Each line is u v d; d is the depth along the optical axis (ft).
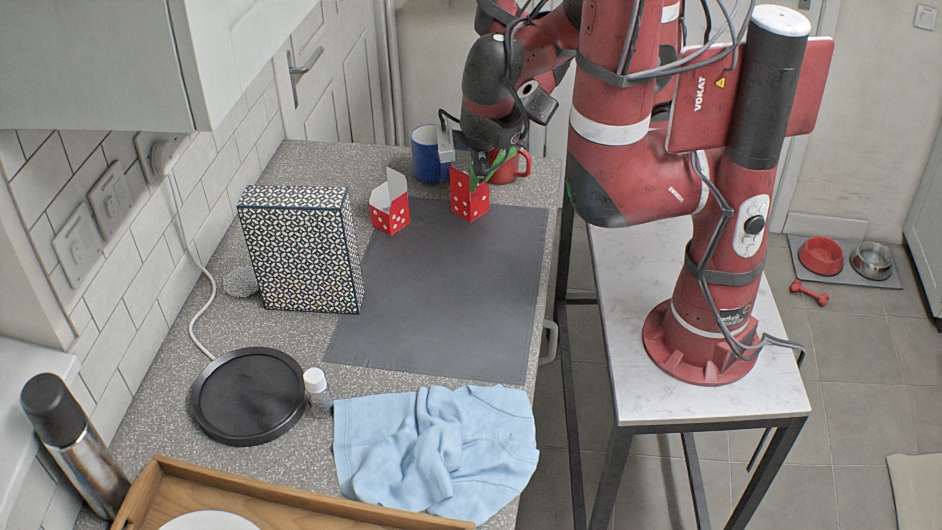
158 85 2.101
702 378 3.932
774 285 8.457
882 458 6.537
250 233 3.726
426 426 3.419
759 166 3.218
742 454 6.725
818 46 3.087
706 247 3.551
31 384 2.562
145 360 3.712
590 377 7.503
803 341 7.781
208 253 4.381
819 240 8.835
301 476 3.293
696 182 3.437
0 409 2.728
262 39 2.465
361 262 4.386
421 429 3.430
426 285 4.238
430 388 3.607
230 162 4.559
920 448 6.564
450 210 4.745
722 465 6.645
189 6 1.935
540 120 4.574
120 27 1.977
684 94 3.074
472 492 3.211
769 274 8.600
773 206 8.984
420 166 4.879
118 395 3.448
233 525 3.001
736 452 6.747
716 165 3.446
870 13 7.063
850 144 8.188
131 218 3.482
